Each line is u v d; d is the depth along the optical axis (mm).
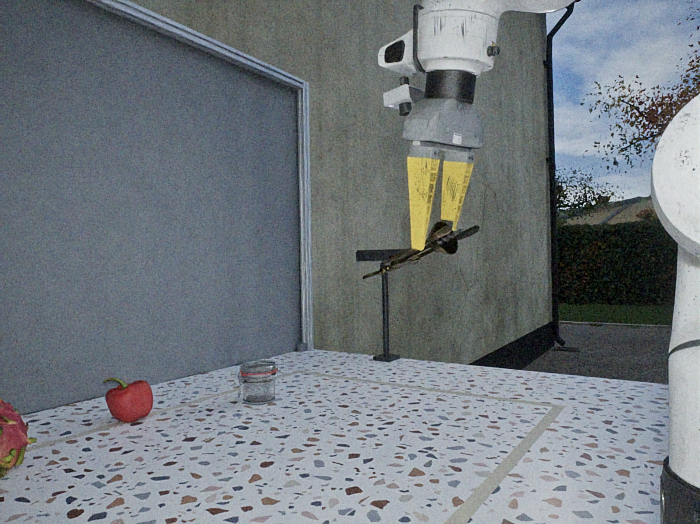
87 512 572
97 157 1104
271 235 1570
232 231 1434
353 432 839
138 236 1181
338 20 2095
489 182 3769
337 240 2062
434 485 631
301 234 1669
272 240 1573
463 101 537
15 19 964
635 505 562
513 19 4461
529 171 4829
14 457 685
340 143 2092
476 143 572
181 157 1291
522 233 4561
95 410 992
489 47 510
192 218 1318
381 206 2375
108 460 730
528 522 533
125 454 753
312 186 1926
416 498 596
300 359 1503
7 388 947
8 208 953
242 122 1474
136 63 1183
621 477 637
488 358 3677
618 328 6957
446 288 3028
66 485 645
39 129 1000
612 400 990
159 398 1078
